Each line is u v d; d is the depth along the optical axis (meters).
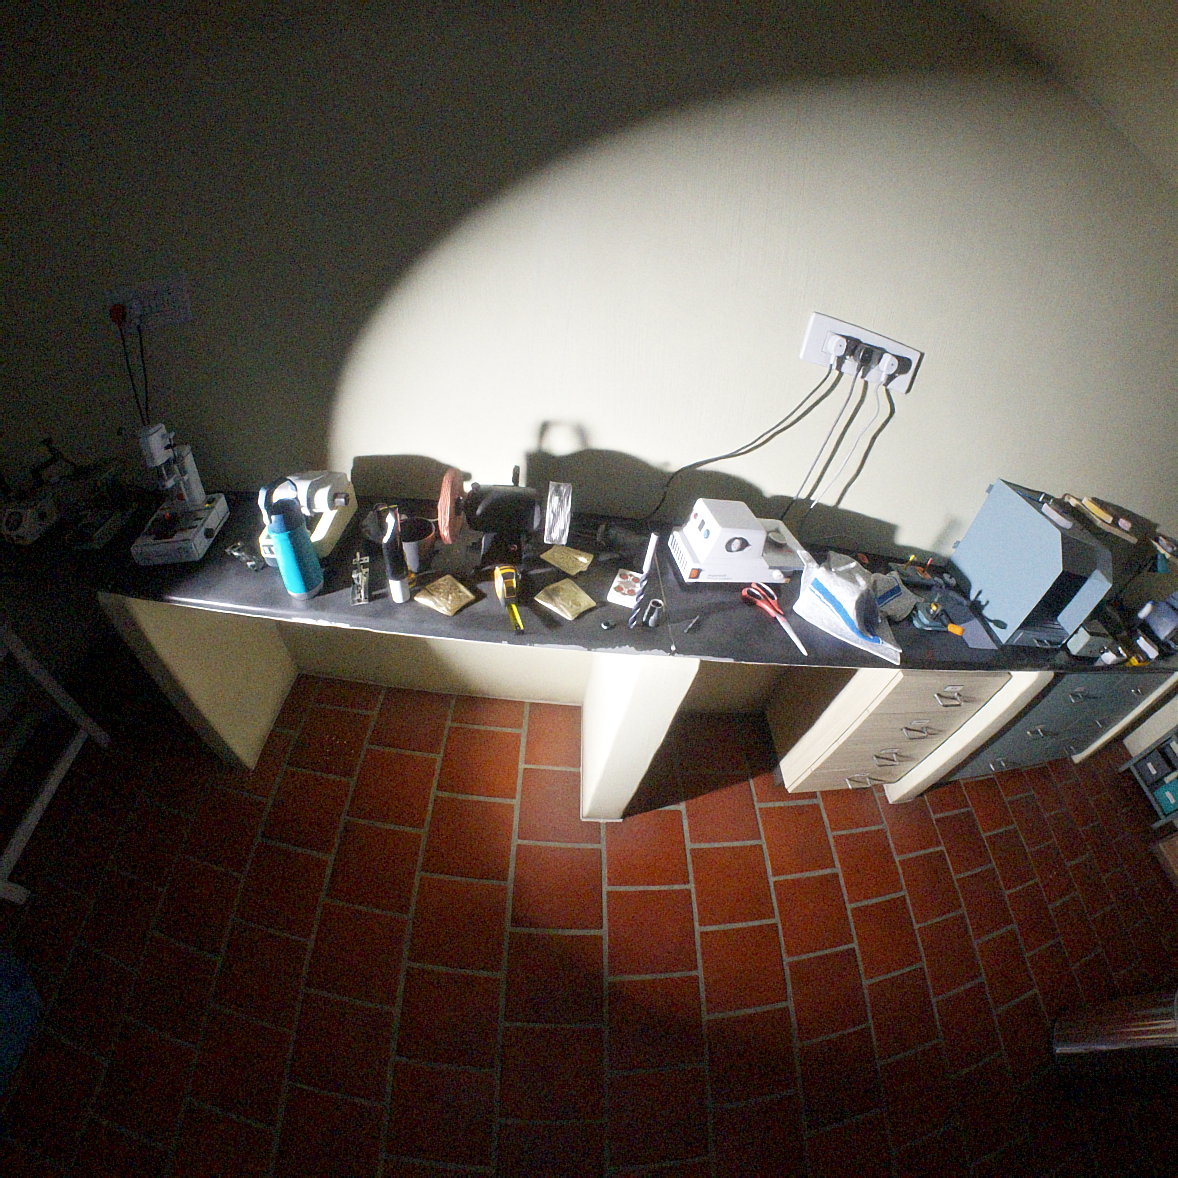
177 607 0.877
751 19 0.359
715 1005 0.882
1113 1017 0.495
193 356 0.755
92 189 0.429
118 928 0.700
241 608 0.725
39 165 0.352
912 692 0.960
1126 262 0.474
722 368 0.839
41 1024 0.425
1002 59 0.300
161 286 0.620
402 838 1.164
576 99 0.490
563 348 0.822
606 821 1.296
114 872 0.810
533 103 0.494
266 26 0.320
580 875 1.157
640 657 0.787
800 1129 0.590
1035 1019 0.681
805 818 1.339
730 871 1.193
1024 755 1.322
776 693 1.527
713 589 0.922
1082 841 1.166
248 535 0.878
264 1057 0.606
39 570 0.677
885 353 0.764
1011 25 0.246
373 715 1.467
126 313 0.637
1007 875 1.108
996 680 0.952
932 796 1.402
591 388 0.879
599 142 0.547
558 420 0.928
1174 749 1.255
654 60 0.432
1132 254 0.456
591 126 0.526
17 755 0.920
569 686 1.553
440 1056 0.724
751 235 0.650
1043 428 0.824
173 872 0.888
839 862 1.213
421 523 0.846
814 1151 0.539
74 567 0.710
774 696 1.539
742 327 0.778
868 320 0.734
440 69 0.435
